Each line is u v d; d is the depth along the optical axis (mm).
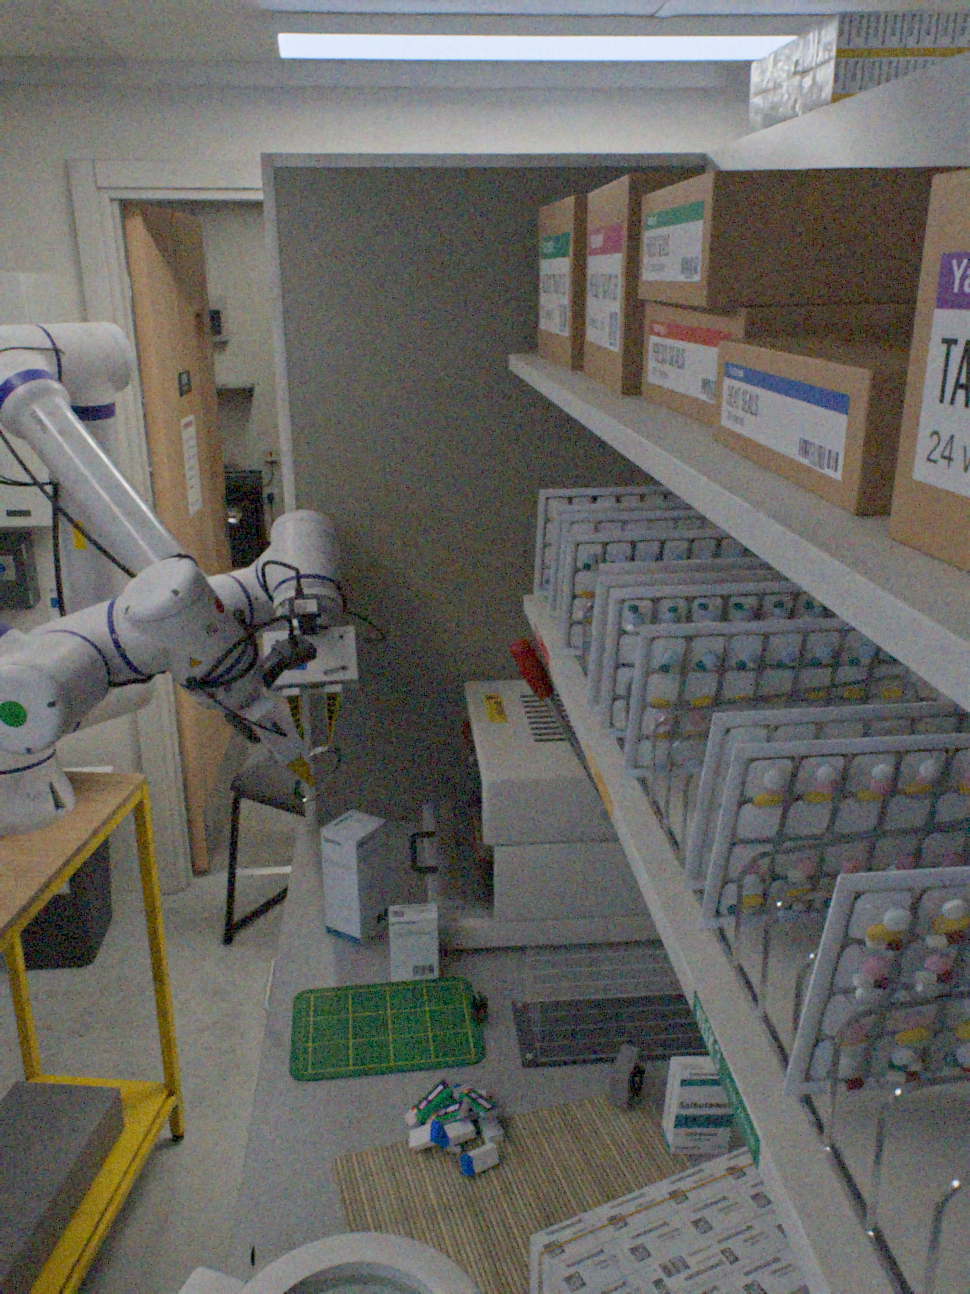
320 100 2778
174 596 1223
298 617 1496
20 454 2713
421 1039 1386
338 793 1921
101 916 3175
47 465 1707
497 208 1634
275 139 2798
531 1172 1182
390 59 2675
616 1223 998
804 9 2223
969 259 426
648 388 1034
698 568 1102
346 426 1718
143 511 1655
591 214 1253
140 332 3021
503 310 1681
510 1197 1151
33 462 2721
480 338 1691
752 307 785
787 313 788
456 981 1498
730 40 2278
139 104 2749
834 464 565
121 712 2125
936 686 378
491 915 1562
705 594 1004
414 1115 1247
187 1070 2691
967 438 433
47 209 2808
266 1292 707
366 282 1652
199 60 2685
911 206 777
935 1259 463
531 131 2840
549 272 1490
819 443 585
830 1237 529
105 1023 2864
